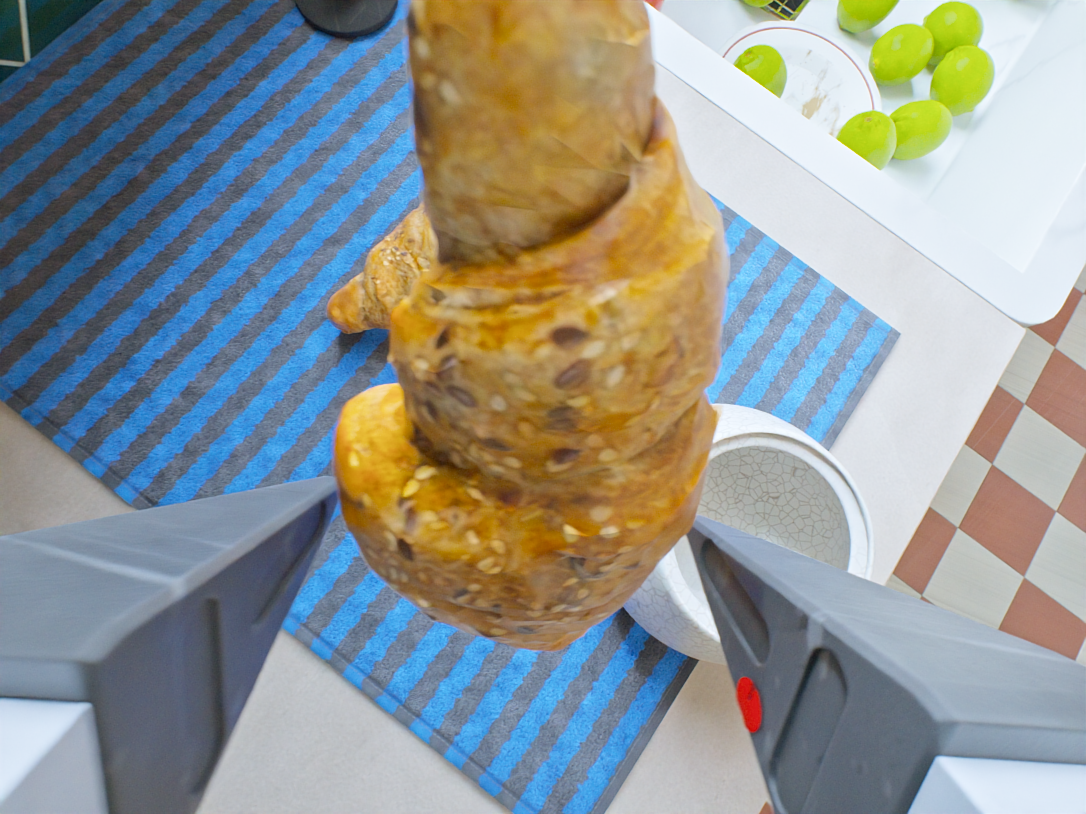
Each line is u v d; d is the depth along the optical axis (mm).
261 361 285
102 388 275
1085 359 1364
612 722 267
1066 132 415
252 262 294
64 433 269
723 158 338
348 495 78
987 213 438
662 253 50
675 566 209
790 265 324
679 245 51
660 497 65
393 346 66
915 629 58
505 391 54
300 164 307
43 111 299
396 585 77
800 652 62
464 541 67
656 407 60
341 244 301
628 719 268
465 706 263
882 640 54
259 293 291
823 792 56
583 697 268
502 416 57
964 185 517
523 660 269
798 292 321
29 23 294
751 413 238
